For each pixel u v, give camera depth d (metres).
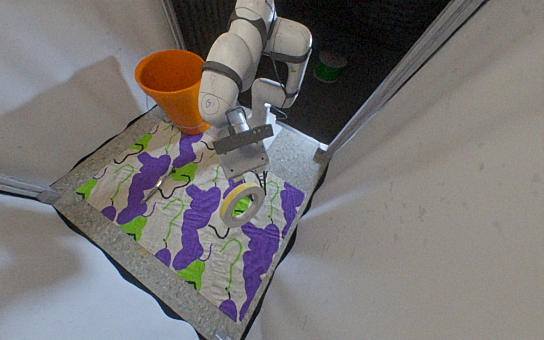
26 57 0.451
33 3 0.424
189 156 0.747
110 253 0.565
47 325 0.294
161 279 0.544
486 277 0.109
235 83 0.288
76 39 0.517
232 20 0.313
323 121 1.938
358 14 2.924
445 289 0.125
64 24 0.482
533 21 0.184
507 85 0.168
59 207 0.615
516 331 0.087
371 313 0.164
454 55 0.293
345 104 2.092
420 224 0.172
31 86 0.491
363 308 0.176
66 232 0.553
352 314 0.182
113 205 0.632
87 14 0.509
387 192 0.234
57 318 0.314
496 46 0.217
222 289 0.544
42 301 0.325
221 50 0.273
